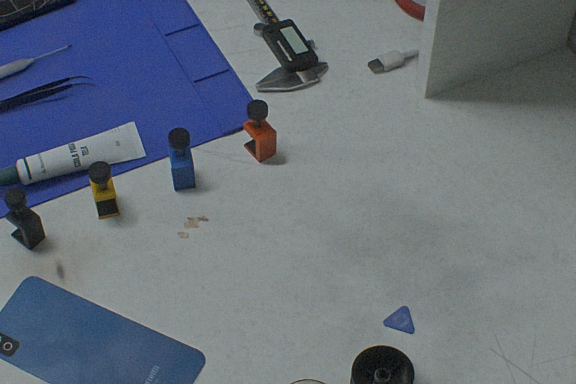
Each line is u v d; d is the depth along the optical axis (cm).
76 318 76.7
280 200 84.3
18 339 75.4
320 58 94.9
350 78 93.3
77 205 83.7
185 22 97.6
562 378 73.8
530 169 86.7
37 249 80.8
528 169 86.7
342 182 85.6
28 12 97.3
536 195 84.9
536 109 91.2
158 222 82.7
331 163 86.9
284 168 86.5
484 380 73.8
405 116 90.4
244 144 87.7
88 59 94.4
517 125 89.9
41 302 77.5
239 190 84.9
